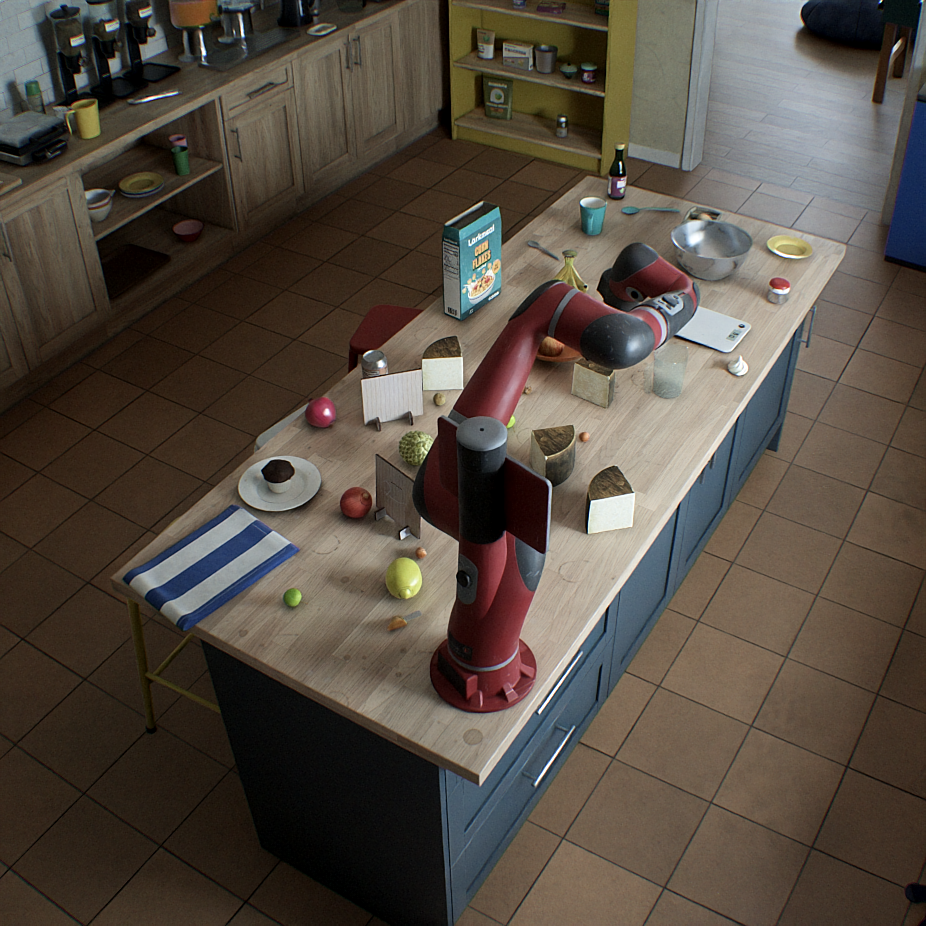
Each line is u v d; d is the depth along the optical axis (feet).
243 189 16.461
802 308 10.308
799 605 11.333
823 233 17.604
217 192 16.422
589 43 18.936
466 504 5.943
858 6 24.534
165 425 13.863
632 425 8.945
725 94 22.368
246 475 8.445
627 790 9.656
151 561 7.775
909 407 13.947
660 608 10.495
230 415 14.000
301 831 8.494
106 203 14.504
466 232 9.651
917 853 9.003
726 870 8.991
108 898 8.822
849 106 21.998
